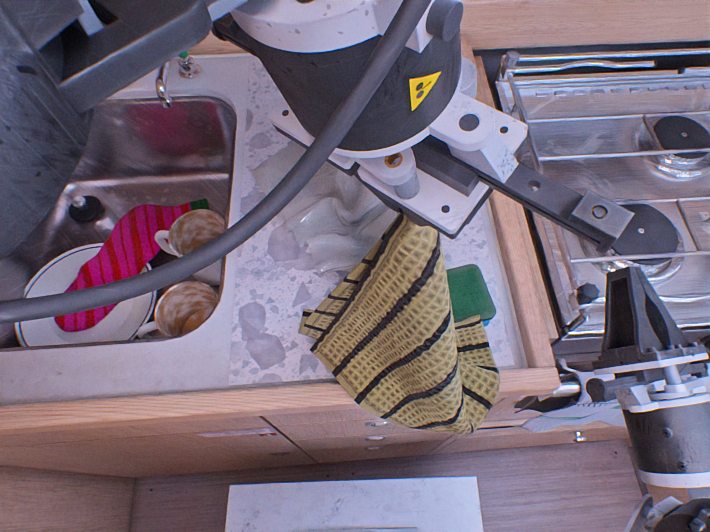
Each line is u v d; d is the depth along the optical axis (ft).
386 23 0.294
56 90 0.195
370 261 1.035
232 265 1.704
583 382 1.534
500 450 4.185
